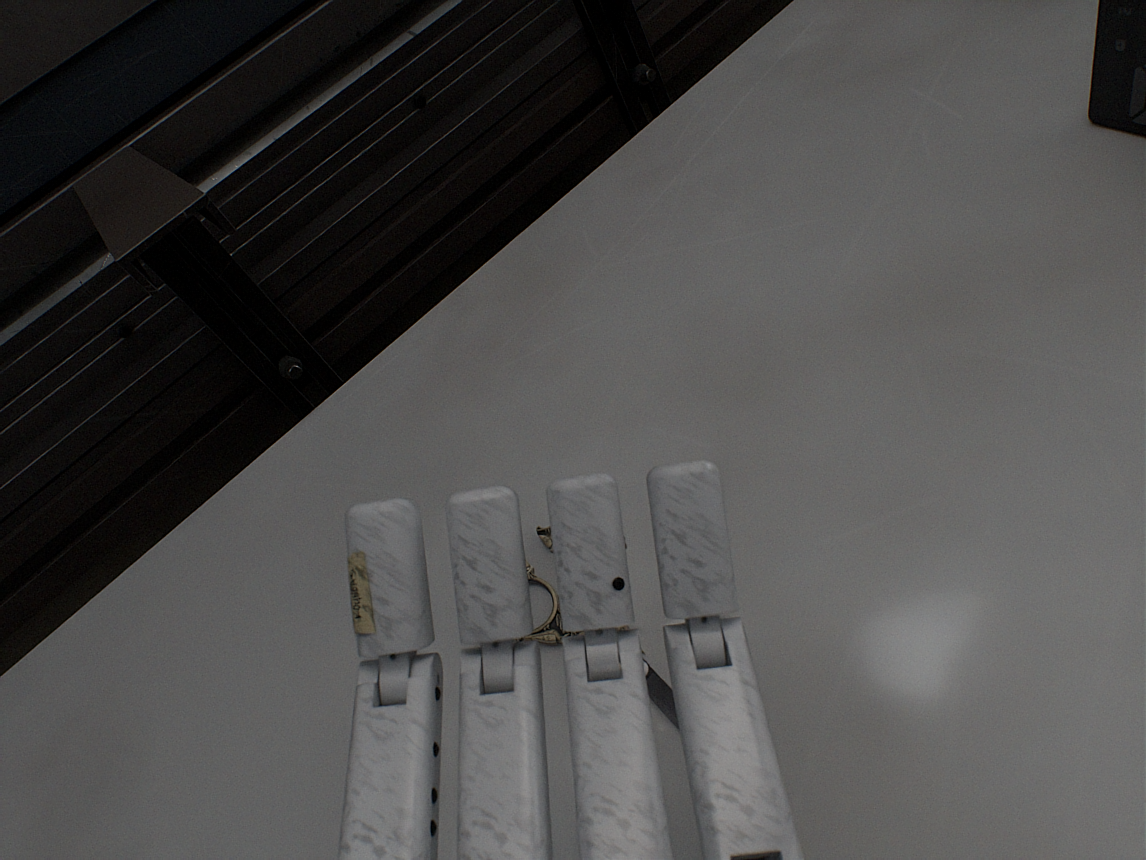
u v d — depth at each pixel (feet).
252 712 1.145
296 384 3.027
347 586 1.243
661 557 0.477
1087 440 0.848
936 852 0.658
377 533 0.479
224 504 1.596
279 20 2.978
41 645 1.542
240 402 2.957
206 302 2.673
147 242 1.589
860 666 0.793
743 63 1.925
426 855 0.410
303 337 2.908
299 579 1.312
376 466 1.440
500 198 3.241
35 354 2.698
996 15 1.540
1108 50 1.109
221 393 2.877
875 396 1.023
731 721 0.431
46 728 1.347
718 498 0.475
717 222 1.483
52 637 1.544
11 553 2.667
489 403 1.414
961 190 1.227
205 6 2.824
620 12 3.091
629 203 1.695
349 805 0.424
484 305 1.676
